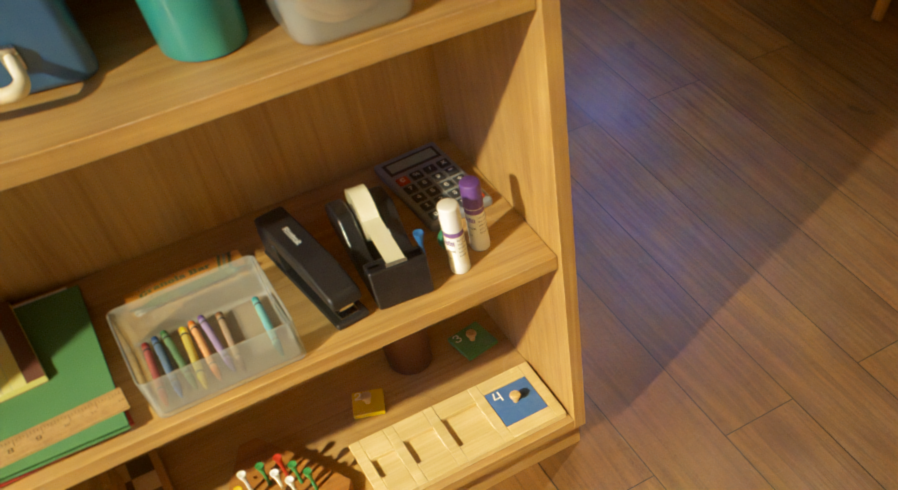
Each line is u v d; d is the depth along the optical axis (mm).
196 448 1140
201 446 1142
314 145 964
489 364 1220
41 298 882
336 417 1168
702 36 1843
